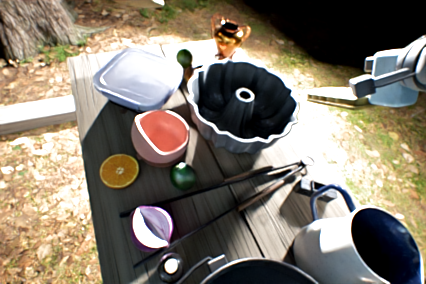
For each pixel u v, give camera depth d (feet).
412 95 1.068
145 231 1.153
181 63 2.051
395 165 5.274
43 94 4.862
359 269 0.937
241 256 1.309
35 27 5.261
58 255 3.288
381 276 1.042
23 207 3.575
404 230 1.018
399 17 10.381
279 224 1.451
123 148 1.586
